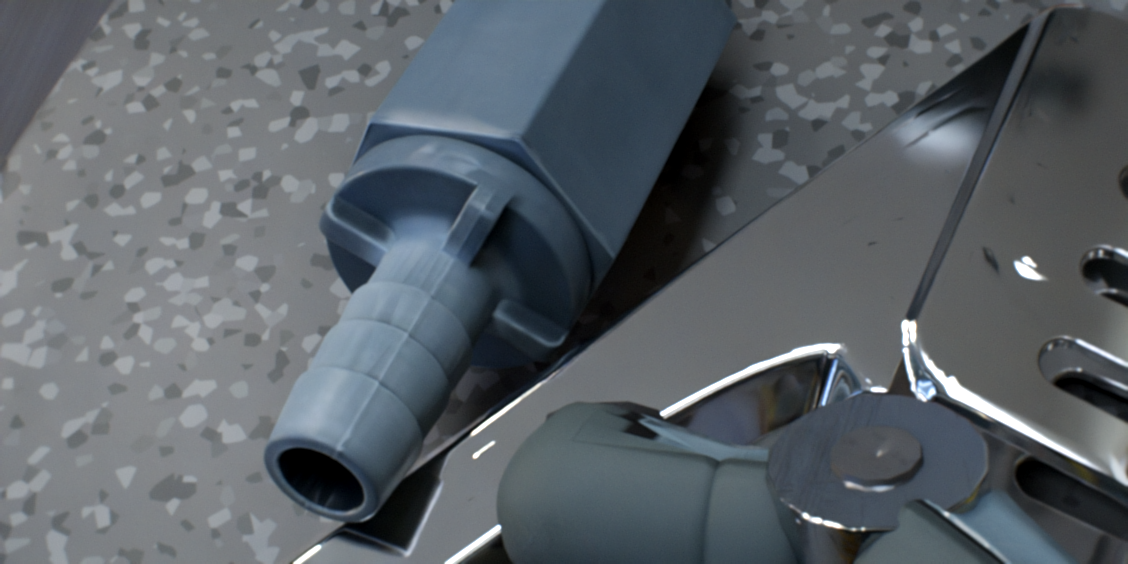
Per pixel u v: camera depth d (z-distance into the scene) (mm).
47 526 202
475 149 178
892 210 183
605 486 127
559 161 181
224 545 198
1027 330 173
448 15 196
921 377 172
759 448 131
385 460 164
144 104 239
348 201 184
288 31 244
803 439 125
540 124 180
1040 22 194
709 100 229
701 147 225
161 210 227
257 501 201
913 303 176
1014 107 188
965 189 183
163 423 208
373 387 166
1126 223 179
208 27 246
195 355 214
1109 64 190
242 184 229
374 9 245
